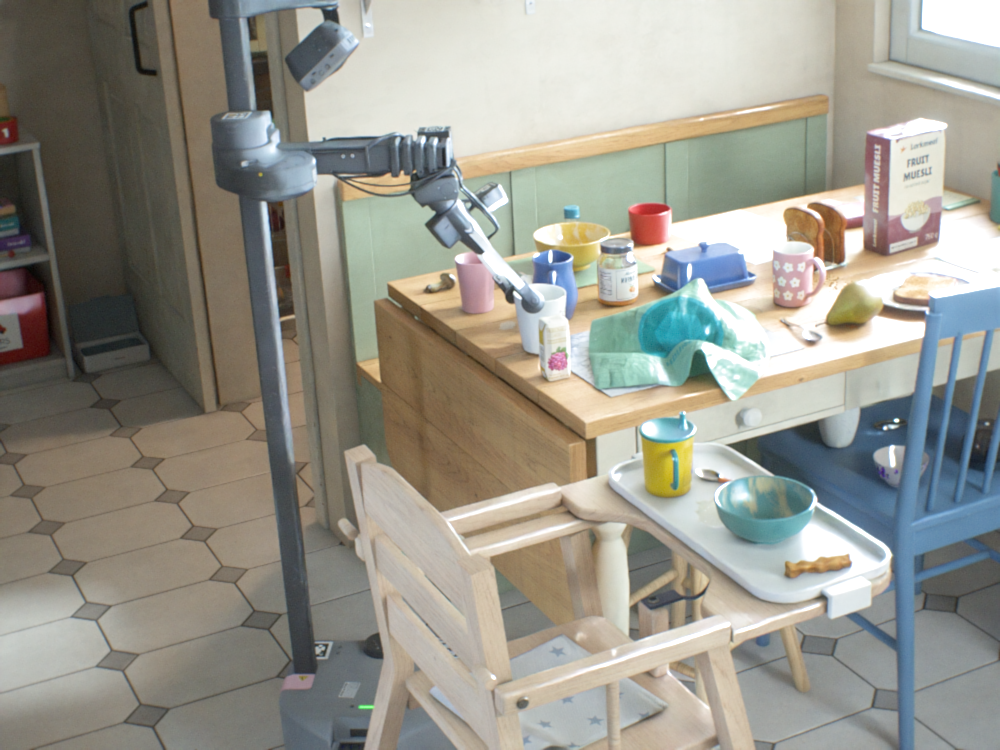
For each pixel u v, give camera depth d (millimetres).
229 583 3659
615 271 2982
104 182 5085
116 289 5213
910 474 2752
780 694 3142
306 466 4208
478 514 2217
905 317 2886
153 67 4255
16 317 4764
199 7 4219
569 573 2310
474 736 2065
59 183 5023
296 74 2646
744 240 3334
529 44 3577
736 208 3938
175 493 4100
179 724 3153
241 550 3802
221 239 4448
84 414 4601
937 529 2847
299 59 2633
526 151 3614
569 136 3695
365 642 3064
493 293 3023
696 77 3797
